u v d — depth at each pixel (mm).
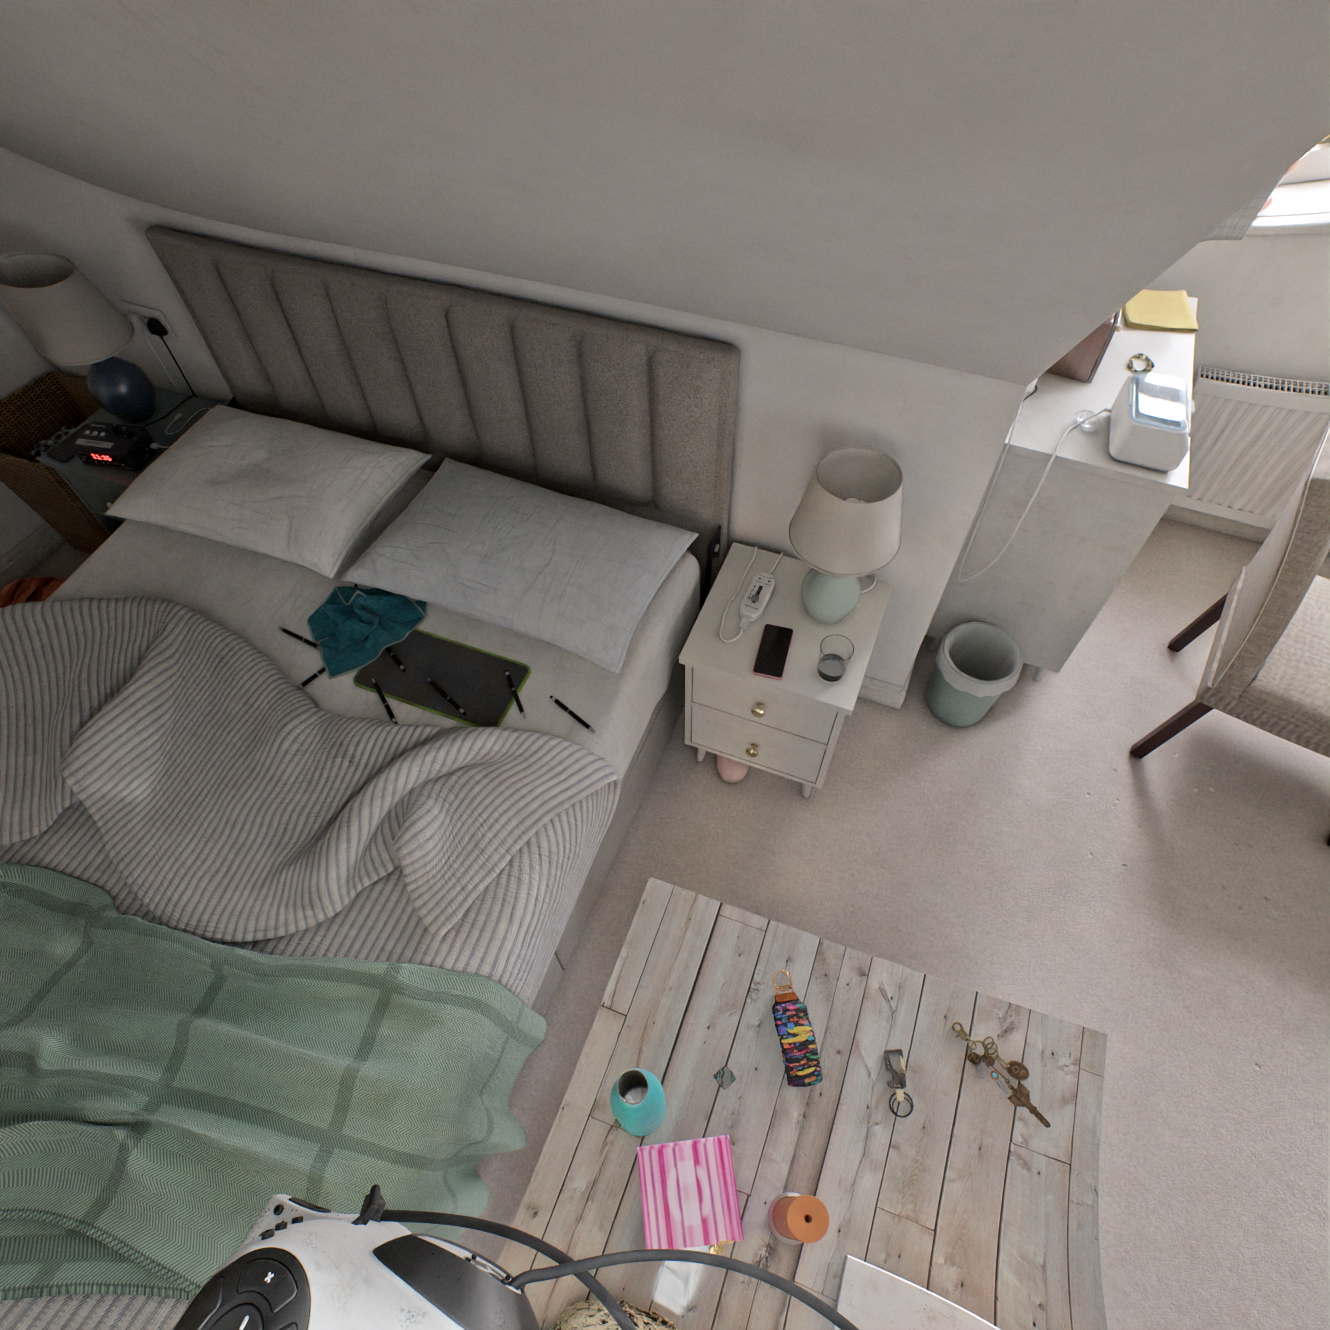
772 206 749
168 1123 1263
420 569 1839
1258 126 438
